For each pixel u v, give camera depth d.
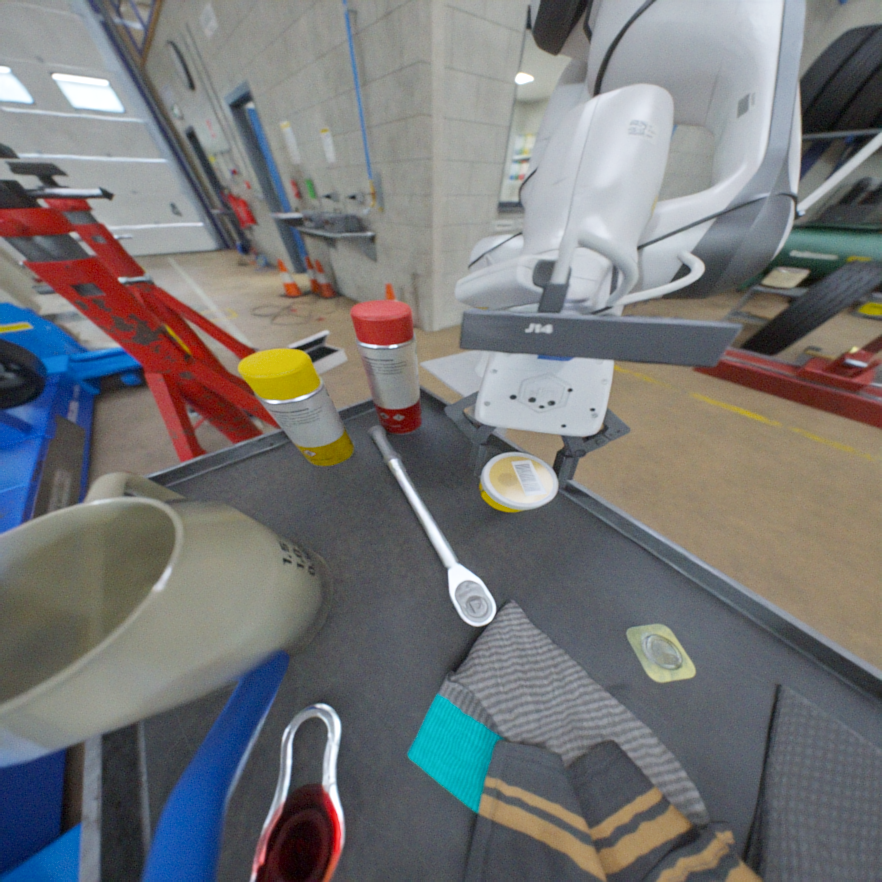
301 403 0.277
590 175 0.173
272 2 1.840
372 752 0.189
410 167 1.773
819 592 0.952
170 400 0.627
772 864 0.153
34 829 0.539
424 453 0.405
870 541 1.092
